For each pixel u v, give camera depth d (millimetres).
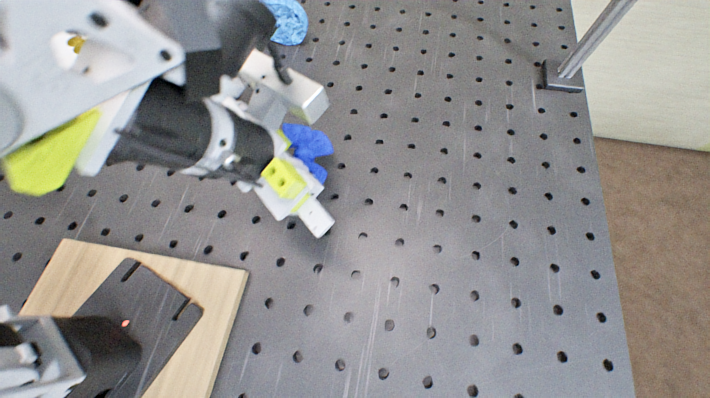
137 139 150
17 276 375
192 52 140
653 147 1400
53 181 152
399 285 365
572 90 477
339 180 424
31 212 410
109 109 146
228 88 172
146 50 126
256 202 412
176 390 309
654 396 1009
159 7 146
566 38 531
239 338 344
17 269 379
